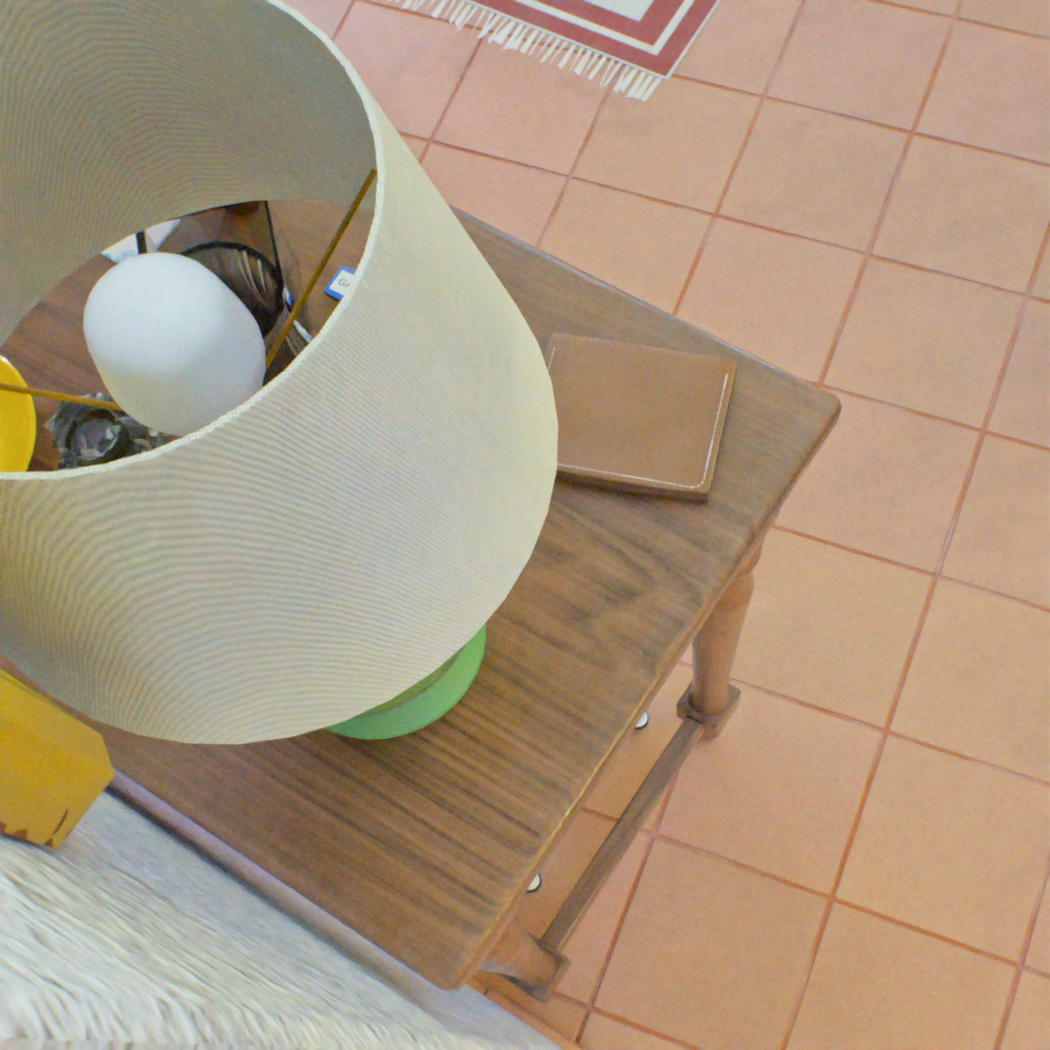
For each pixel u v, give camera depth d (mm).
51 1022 247
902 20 1913
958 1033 1456
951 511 1658
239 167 559
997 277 1761
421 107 1938
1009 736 1558
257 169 560
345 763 778
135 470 363
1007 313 1742
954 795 1541
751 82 1901
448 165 1900
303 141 527
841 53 1904
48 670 488
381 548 441
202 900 578
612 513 816
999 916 1492
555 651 790
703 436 809
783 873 1529
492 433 469
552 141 1898
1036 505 1650
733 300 1786
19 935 285
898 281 1772
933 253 1782
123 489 368
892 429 1702
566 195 1865
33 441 833
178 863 673
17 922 297
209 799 778
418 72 1960
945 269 1772
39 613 436
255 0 416
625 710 774
